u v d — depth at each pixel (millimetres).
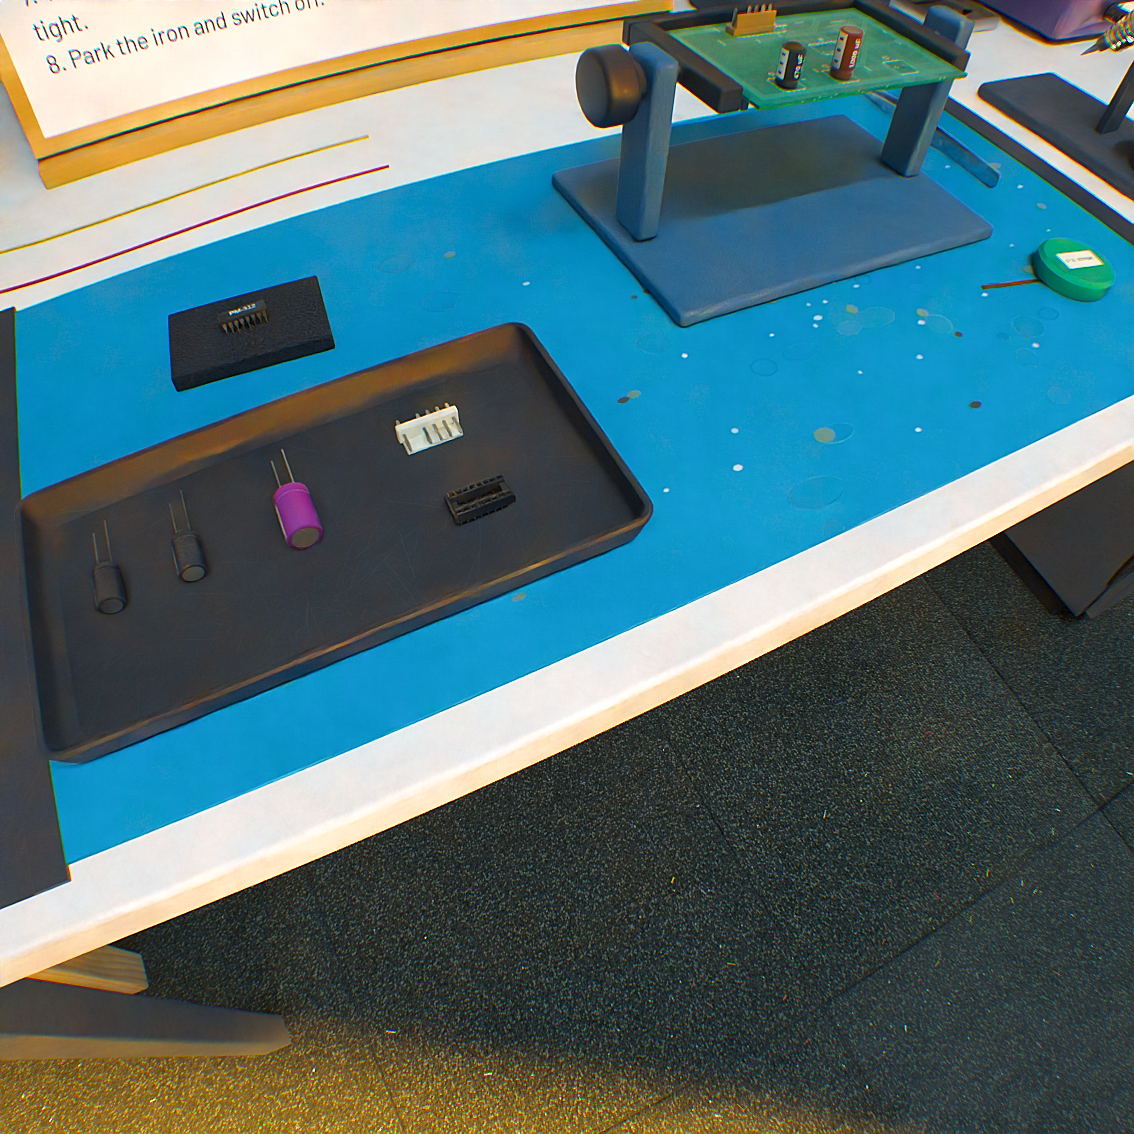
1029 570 1165
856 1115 789
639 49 291
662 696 259
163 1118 774
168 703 233
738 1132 783
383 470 284
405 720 236
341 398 298
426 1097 801
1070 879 930
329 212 383
